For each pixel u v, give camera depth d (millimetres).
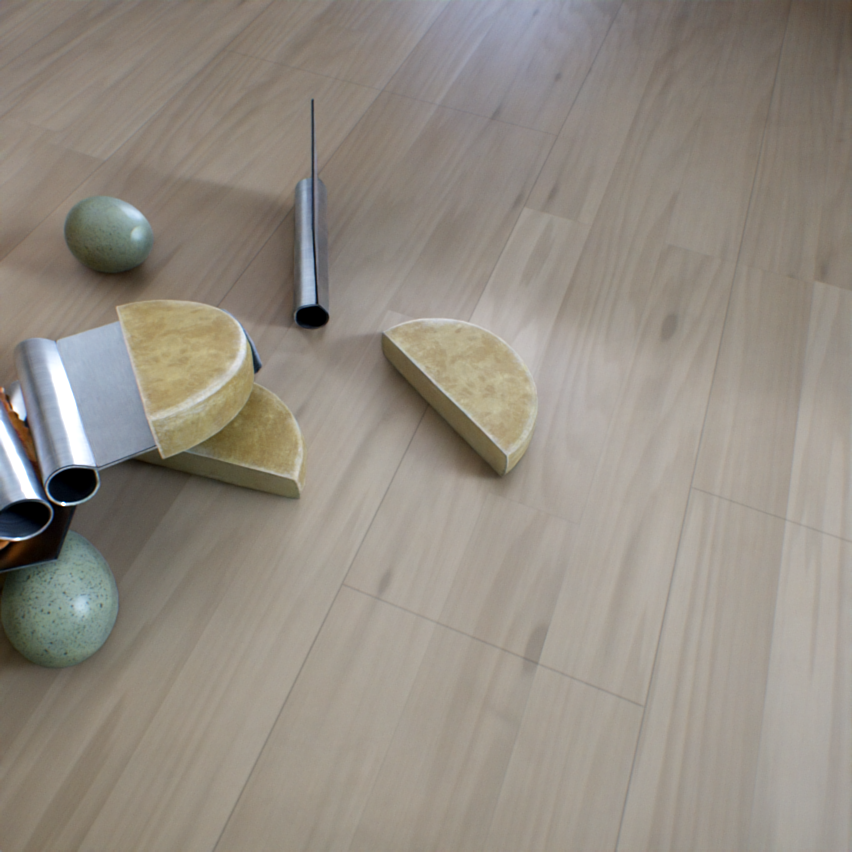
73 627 372
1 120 689
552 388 524
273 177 651
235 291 570
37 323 547
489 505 468
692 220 632
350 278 582
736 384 530
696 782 379
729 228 627
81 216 531
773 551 455
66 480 401
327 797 371
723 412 515
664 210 639
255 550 447
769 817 371
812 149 695
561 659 413
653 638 422
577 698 401
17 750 380
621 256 604
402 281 581
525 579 440
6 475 365
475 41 791
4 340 536
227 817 365
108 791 370
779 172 673
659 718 397
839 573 448
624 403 518
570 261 599
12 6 809
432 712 395
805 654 419
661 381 530
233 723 390
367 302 567
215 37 783
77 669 404
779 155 688
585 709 398
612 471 485
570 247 609
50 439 391
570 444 497
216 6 820
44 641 367
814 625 428
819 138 705
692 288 585
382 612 426
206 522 457
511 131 699
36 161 656
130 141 676
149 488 469
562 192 649
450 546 451
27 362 452
